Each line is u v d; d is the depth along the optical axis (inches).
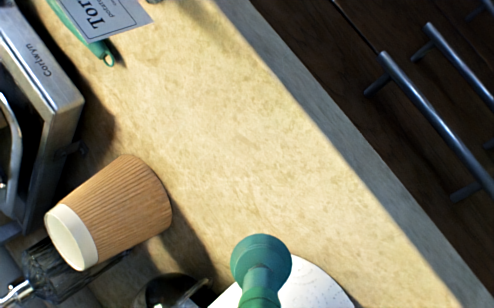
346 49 17.99
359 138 13.76
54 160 22.90
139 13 13.84
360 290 14.73
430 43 19.21
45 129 20.12
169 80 16.48
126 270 26.95
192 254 20.86
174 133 17.68
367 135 15.97
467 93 21.29
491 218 17.28
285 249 9.26
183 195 19.18
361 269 14.29
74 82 21.21
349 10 19.62
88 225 17.86
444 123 15.55
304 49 16.64
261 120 14.34
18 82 19.95
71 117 20.37
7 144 24.45
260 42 13.72
